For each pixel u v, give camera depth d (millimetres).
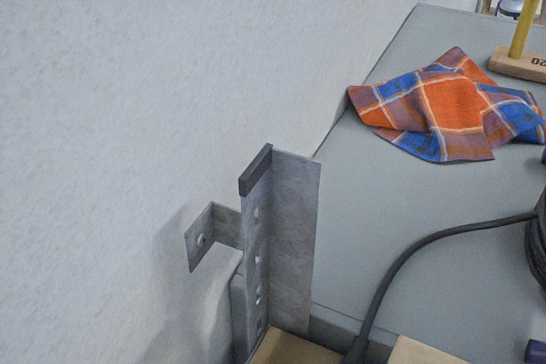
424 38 784
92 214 280
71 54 234
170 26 293
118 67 265
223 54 355
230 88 378
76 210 268
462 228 503
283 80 461
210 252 430
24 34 209
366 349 422
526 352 417
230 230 411
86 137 259
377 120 623
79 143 256
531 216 486
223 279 473
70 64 236
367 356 451
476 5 1773
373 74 716
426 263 488
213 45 340
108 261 306
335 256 495
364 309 453
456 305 455
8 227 231
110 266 309
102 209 287
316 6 480
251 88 409
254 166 333
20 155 225
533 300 458
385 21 724
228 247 461
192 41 317
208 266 435
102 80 257
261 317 449
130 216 313
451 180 567
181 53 310
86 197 272
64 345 292
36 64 219
